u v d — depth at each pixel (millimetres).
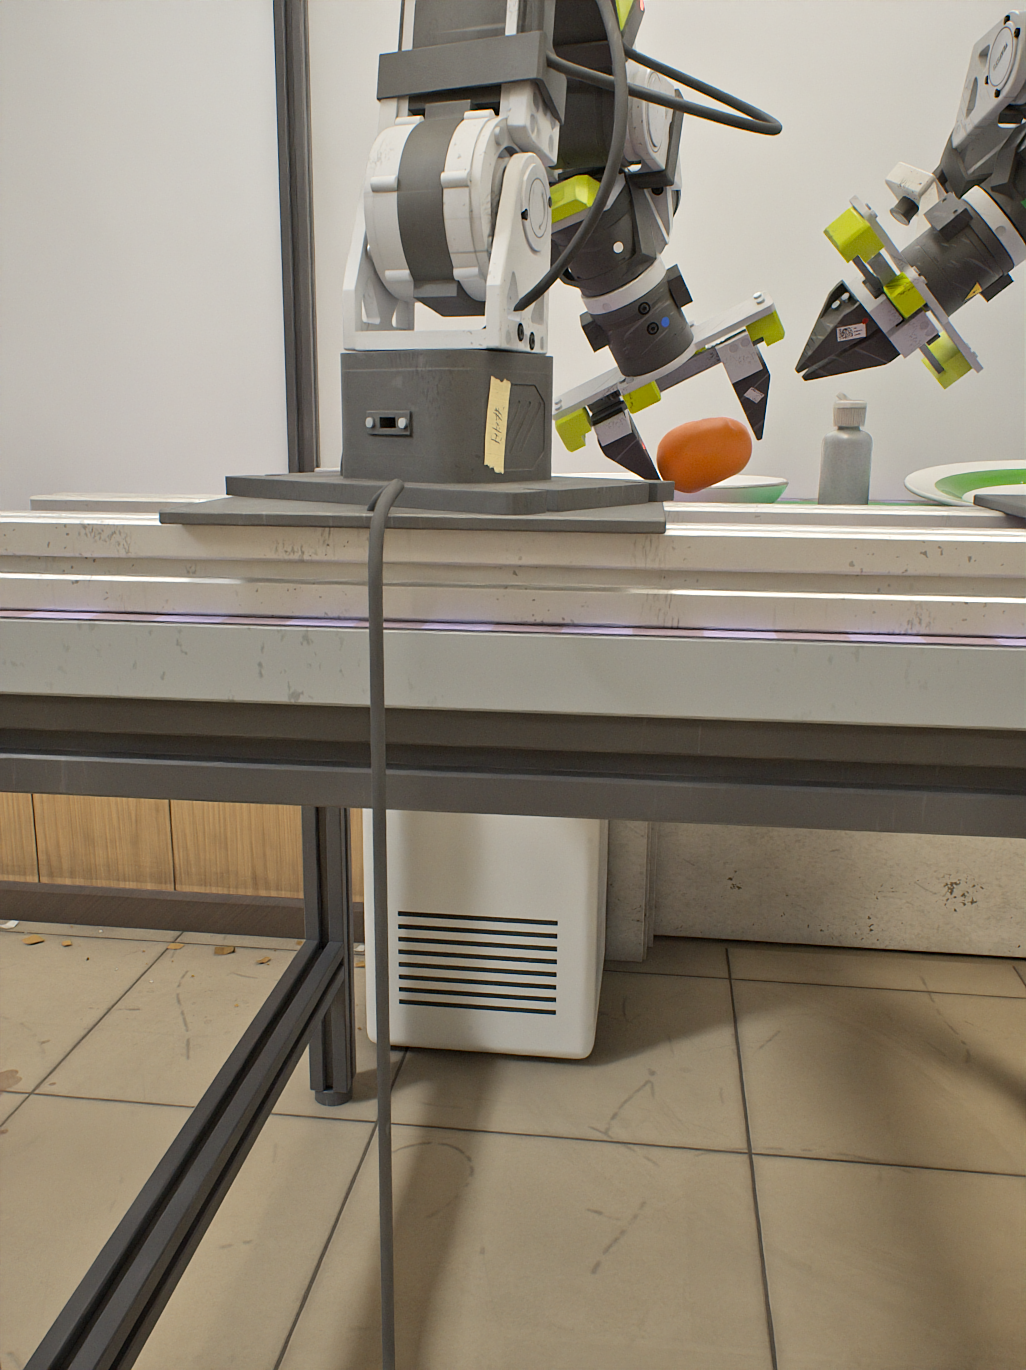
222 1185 1024
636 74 683
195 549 499
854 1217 1283
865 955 1913
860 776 498
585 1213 1285
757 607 478
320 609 498
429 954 1553
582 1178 1344
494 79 521
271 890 1944
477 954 1544
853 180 1230
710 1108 1484
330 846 1401
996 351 1251
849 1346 1104
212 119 1072
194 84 1028
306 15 1245
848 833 1882
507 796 506
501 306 508
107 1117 1453
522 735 499
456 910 1535
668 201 768
